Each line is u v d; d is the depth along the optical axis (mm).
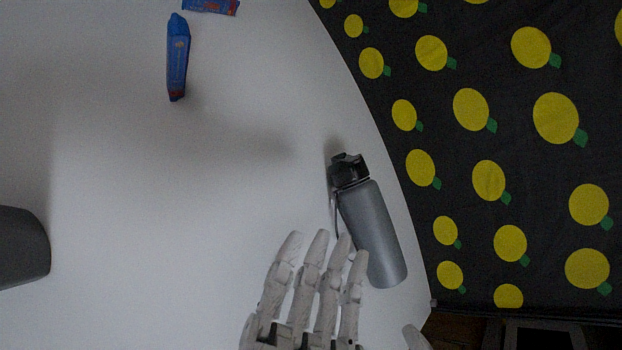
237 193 248
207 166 233
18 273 66
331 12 483
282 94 338
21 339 66
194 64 251
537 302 240
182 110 228
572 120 170
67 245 115
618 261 132
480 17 230
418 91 384
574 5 119
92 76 156
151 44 213
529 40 185
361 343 288
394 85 424
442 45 307
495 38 226
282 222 274
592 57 126
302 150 329
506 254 295
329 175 349
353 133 425
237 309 204
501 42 221
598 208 156
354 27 448
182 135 222
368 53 447
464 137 334
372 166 433
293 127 332
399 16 349
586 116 152
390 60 409
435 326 608
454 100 329
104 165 157
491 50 240
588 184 165
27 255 76
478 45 254
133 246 159
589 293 164
